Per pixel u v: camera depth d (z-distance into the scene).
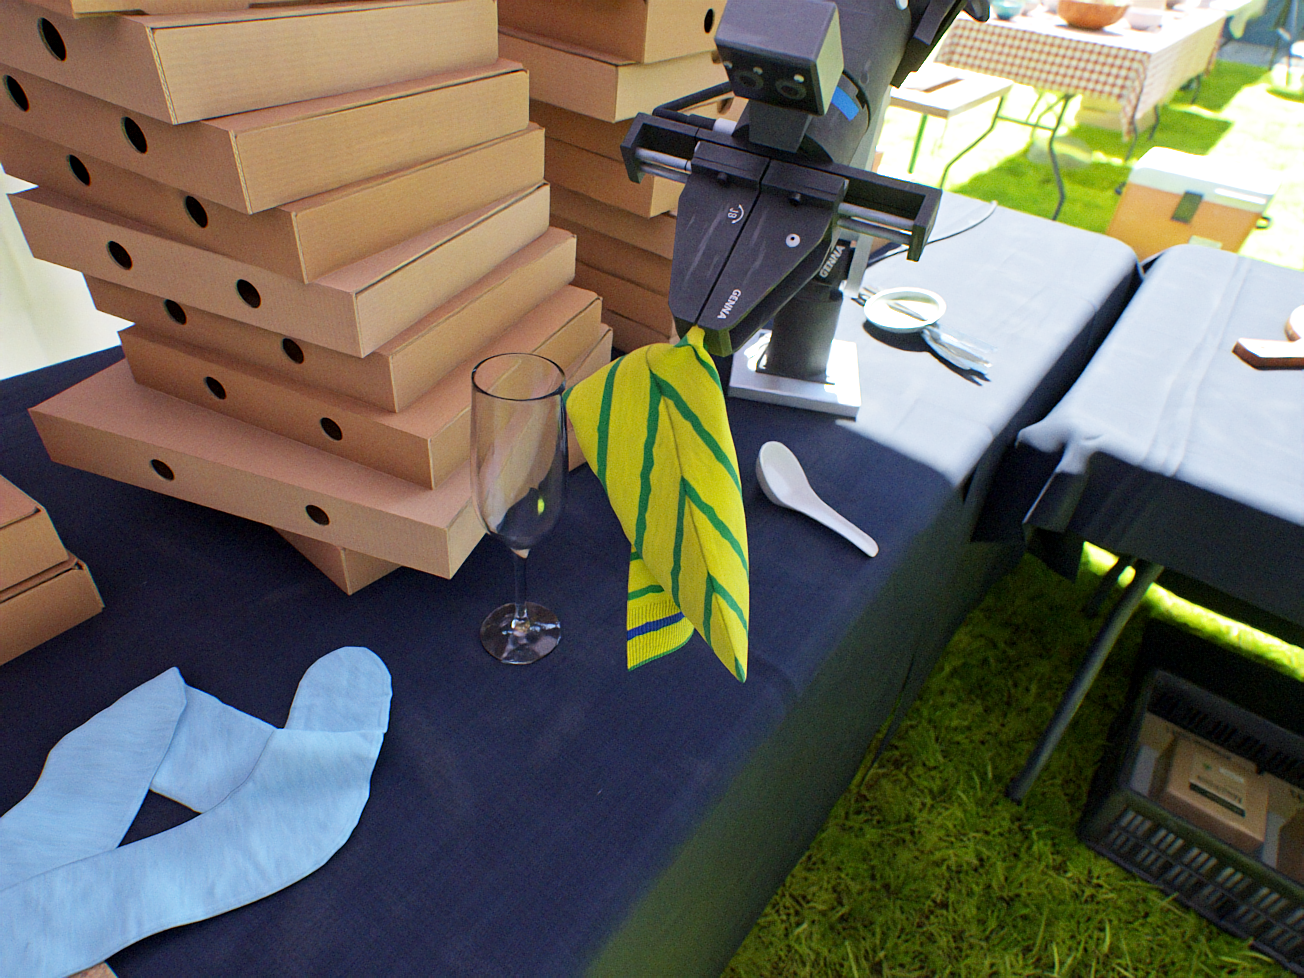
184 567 0.602
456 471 0.575
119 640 0.547
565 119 0.771
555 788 0.492
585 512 0.696
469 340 0.605
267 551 0.623
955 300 1.131
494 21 0.589
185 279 0.531
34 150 0.539
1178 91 6.352
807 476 0.770
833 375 0.888
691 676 0.569
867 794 1.335
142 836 0.448
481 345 0.624
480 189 0.609
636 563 0.424
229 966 0.404
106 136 0.478
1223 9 4.523
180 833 0.449
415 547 0.546
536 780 0.495
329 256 0.500
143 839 0.445
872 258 1.223
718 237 0.362
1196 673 1.600
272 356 0.564
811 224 0.357
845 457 0.802
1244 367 1.047
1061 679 1.572
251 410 0.584
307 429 0.571
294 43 0.463
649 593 0.436
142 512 0.643
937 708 1.482
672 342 0.880
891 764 1.397
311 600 0.589
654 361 0.360
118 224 0.527
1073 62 3.239
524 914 0.434
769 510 0.724
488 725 0.522
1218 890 1.199
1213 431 0.912
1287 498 0.822
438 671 0.551
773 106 0.347
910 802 1.344
